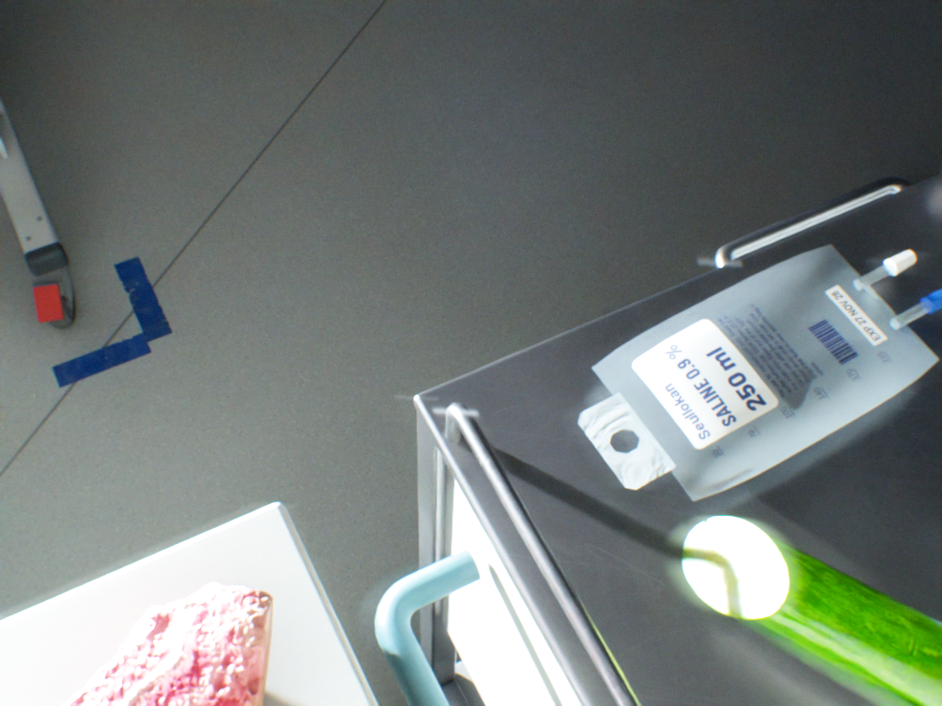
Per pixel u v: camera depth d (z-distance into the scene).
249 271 1.827
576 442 0.645
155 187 1.910
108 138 1.962
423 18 2.141
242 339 1.760
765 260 0.716
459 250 1.862
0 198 1.887
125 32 2.096
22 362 1.725
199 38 2.095
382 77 2.059
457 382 0.663
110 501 1.612
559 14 2.159
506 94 2.047
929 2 2.210
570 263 1.856
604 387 0.664
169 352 1.743
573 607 0.553
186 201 1.896
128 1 2.139
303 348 1.755
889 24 2.175
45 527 1.589
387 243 1.865
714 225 1.907
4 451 1.647
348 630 1.527
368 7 2.152
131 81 2.033
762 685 0.576
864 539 0.620
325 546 1.588
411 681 0.643
